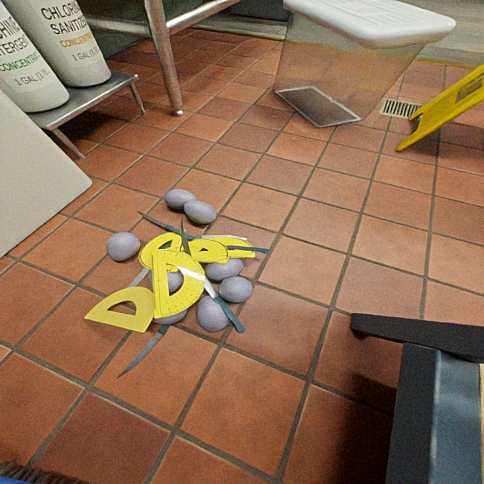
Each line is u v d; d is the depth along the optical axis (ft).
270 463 0.795
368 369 0.953
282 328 1.038
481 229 1.352
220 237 1.268
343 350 0.991
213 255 1.080
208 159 1.674
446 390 0.558
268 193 1.494
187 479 0.771
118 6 2.465
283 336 1.020
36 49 1.306
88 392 0.900
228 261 1.037
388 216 1.398
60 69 1.399
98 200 1.447
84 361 0.959
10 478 0.712
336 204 1.447
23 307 1.078
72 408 0.876
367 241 1.298
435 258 1.243
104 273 1.176
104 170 1.599
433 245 1.288
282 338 1.015
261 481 0.770
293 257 1.237
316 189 1.518
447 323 0.624
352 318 1.054
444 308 1.095
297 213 1.404
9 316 1.055
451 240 1.307
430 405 0.552
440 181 1.570
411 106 2.107
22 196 1.130
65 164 1.246
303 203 1.449
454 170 1.635
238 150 1.733
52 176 1.216
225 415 0.866
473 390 0.558
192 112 2.026
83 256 1.229
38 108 1.329
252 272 1.188
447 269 1.208
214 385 0.917
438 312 1.084
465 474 0.478
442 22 1.222
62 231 1.315
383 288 1.147
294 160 1.677
